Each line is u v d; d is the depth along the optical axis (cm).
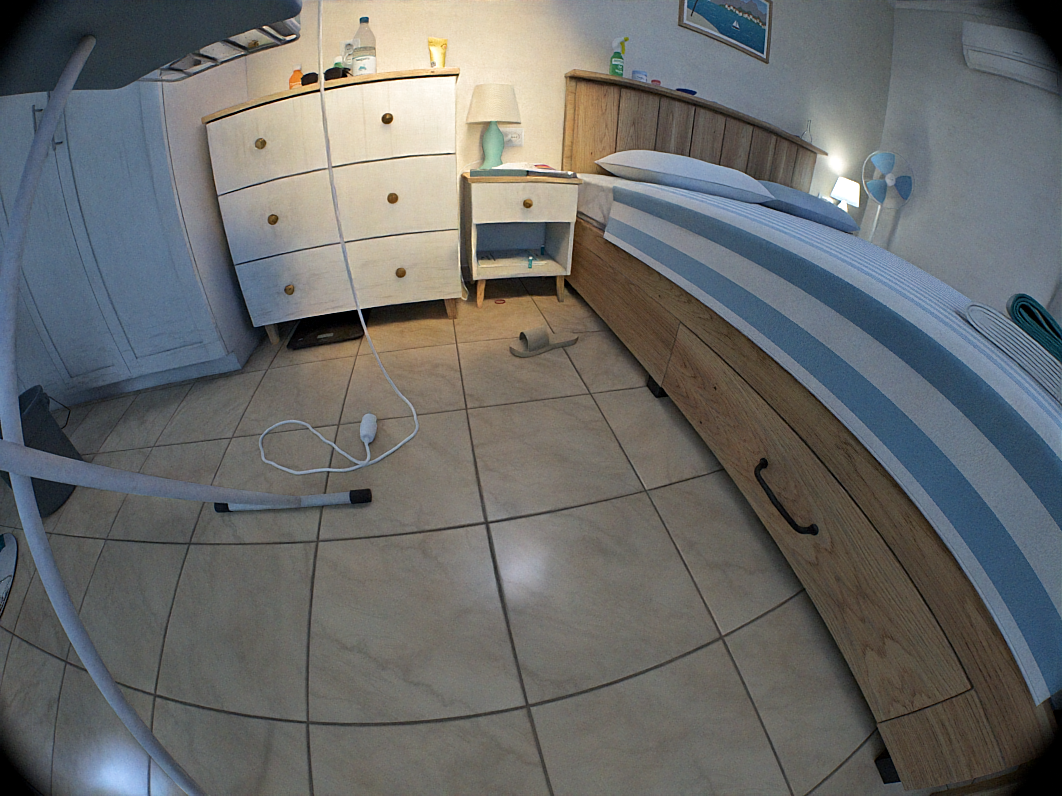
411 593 52.3
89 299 60.6
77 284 56.0
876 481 34.0
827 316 41.1
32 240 37.4
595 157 130.5
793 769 25.1
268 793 21.8
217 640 38.4
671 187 99.3
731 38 99.1
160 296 73.3
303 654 41.0
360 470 72.3
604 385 99.1
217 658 36.0
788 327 48.5
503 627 48.8
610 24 95.7
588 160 131.0
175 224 63.2
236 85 72.4
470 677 42.2
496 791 28.8
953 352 22.1
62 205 39.4
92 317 64.2
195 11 14.1
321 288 103.9
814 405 45.1
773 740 30.0
